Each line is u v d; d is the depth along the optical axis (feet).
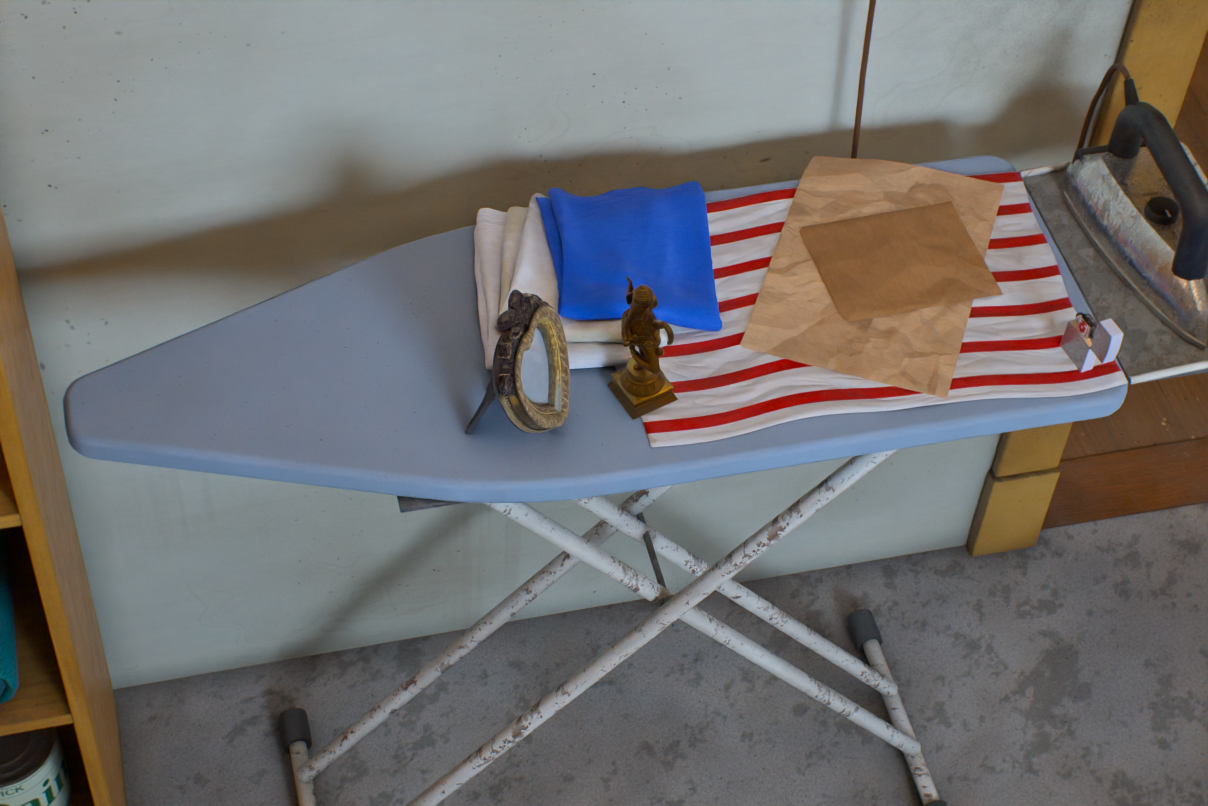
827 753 8.944
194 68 6.581
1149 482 9.991
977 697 9.168
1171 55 7.493
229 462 6.233
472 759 7.889
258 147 6.885
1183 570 9.678
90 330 7.334
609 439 6.337
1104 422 10.239
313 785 8.719
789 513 7.168
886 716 9.080
